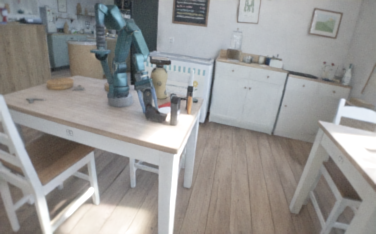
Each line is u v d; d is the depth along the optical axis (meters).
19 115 0.947
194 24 2.884
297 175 1.910
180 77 1.560
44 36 3.060
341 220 1.409
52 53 4.513
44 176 0.892
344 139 1.004
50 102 0.992
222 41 2.883
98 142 0.860
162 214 0.903
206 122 2.867
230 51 2.883
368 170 0.736
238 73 2.547
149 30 3.214
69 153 1.085
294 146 2.487
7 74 2.567
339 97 2.350
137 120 0.921
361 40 2.211
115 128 0.823
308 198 1.504
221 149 2.216
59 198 1.311
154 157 0.808
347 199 1.027
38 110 0.886
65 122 0.839
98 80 1.498
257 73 2.485
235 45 2.567
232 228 1.283
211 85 2.981
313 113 2.522
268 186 1.716
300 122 2.590
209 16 2.811
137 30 0.888
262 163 2.046
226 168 1.897
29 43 2.822
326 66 2.626
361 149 0.912
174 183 0.859
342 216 1.447
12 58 2.599
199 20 2.855
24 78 2.847
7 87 2.599
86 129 0.820
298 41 2.619
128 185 1.533
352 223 0.758
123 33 0.901
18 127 1.053
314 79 2.356
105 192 1.433
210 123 2.853
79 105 1.002
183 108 1.144
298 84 2.434
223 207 1.443
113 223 1.207
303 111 2.532
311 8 2.444
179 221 1.289
